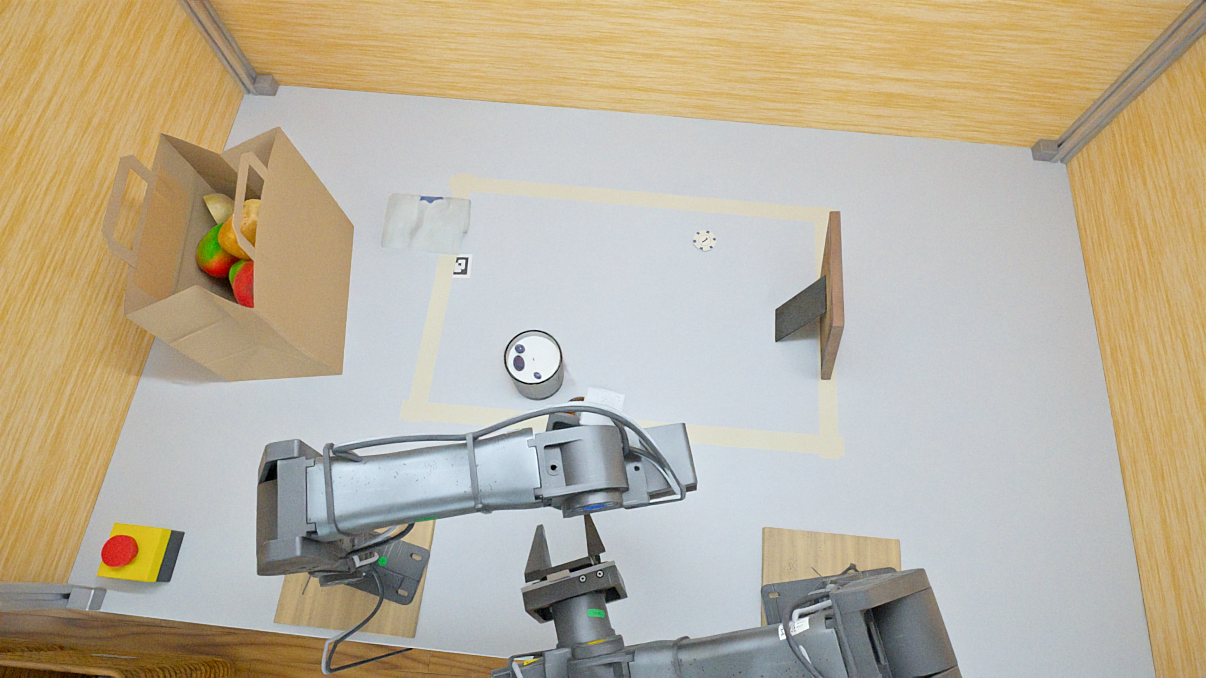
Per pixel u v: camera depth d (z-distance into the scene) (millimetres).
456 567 907
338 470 492
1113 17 903
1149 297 937
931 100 1083
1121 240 1002
